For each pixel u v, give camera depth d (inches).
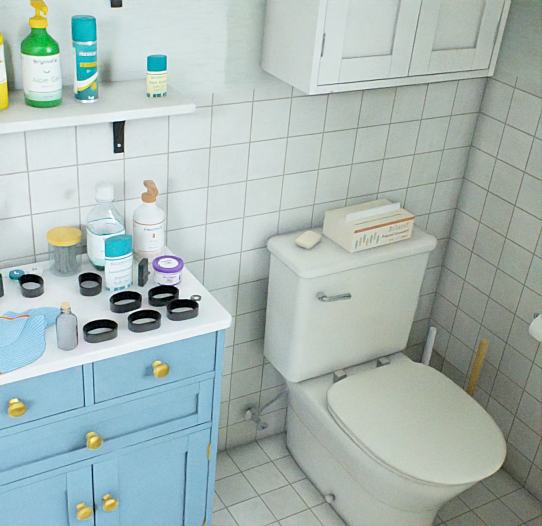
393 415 79.35
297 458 95.65
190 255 79.42
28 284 66.57
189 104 62.13
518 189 86.99
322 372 86.79
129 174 71.22
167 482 72.02
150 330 61.97
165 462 70.50
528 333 90.14
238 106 73.30
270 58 70.53
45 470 63.37
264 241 83.41
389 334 89.24
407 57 69.80
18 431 59.89
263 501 90.94
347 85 68.01
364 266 80.61
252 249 83.14
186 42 67.45
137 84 65.55
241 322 87.82
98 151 68.53
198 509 75.81
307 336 82.35
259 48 71.29
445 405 81.37
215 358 66.57
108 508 67.49
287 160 79.42
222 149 74.85
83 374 60.31
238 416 95.70
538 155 83.62
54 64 57.48
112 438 65.46
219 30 68.42
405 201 91.08
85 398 61.54
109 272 65.62
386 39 68.03
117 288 66.63
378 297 84.80
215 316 64.44
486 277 94.14
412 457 74.41
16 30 60.01
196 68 69.17
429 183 91.56
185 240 78.14
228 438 96.86
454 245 97.83
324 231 83.48
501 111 86.78
